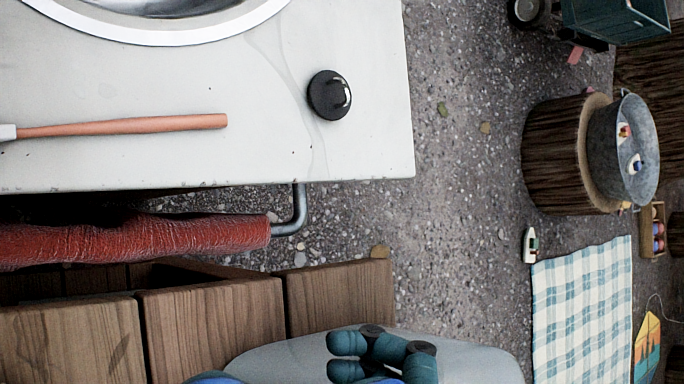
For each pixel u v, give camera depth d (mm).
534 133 2040
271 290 496
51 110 338
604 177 1857
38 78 333
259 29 440
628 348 2609
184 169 394
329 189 1520
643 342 2743
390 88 522
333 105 468
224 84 418
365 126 499
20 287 857
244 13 432
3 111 317
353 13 501
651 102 2527
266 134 437
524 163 2056
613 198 1950
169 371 431
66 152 343
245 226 532
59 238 428
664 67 2469
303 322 514
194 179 398
